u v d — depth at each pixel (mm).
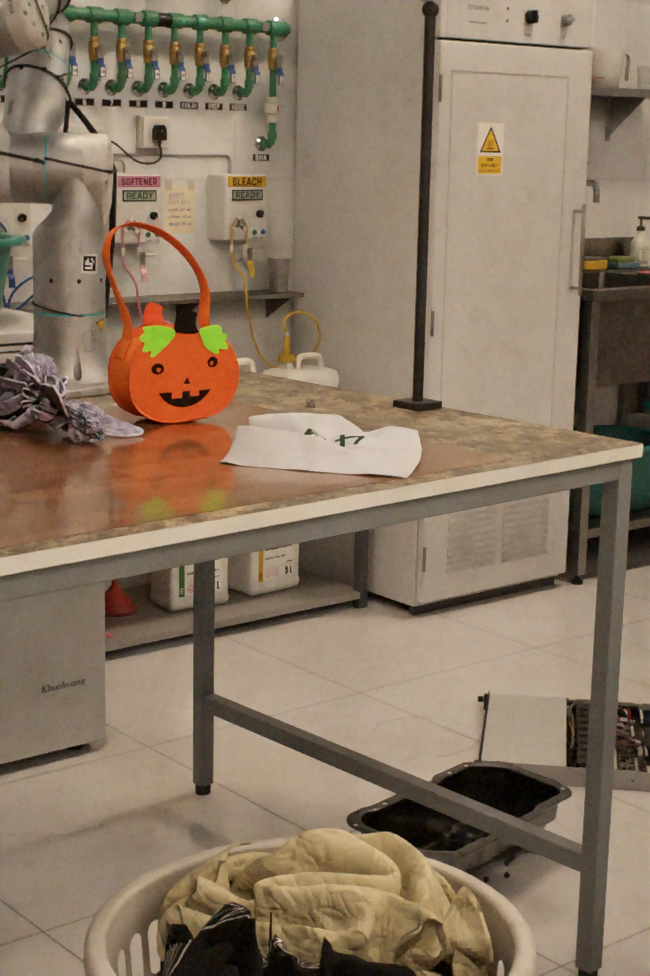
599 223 5723
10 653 3407
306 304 4858
